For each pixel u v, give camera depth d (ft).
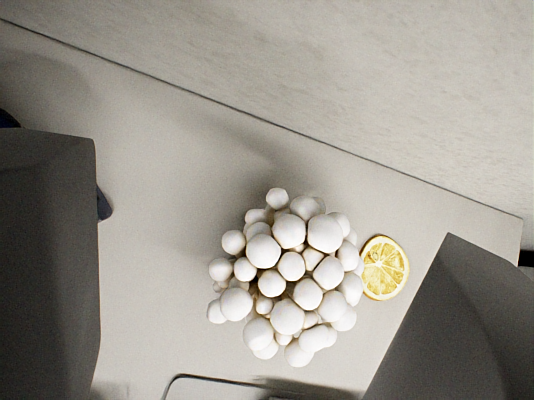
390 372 0.206
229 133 0.862
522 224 1.338
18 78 0.686
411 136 0.832
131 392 0.750
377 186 1.049
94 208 0.253
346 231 0.742
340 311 0.678
